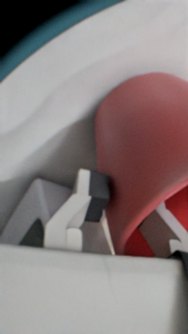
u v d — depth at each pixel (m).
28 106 0.095
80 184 0.087
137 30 0.087
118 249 0.103
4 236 0.167
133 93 0.106
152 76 0.114
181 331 0.069
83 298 0.058
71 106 0.115
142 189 0.085
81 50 0.083
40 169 0.144
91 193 0.089
